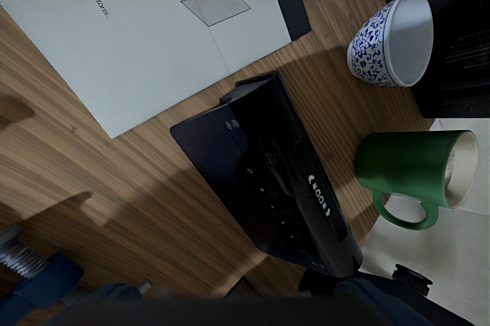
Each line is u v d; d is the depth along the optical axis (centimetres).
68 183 14.4
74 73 13.7
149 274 17.8
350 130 28.2
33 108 13.2
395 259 89.6
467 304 71.0
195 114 18.0
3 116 12.7
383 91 30.7
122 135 15.6
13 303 12.5
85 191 15.0
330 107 25.8
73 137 14.3
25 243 13.9
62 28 13.2
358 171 28.8
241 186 16.0
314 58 23.6
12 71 12.6
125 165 15.9
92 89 14.3
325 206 14.4
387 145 26.1
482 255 75.9
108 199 15.7
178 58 16.6
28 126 13.2
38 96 13.2
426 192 22.9
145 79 15.7
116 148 15.5
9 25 12.4
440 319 17.1
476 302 70.2
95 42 14.0
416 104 35.6
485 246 76.9
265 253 23.7
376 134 28.7
